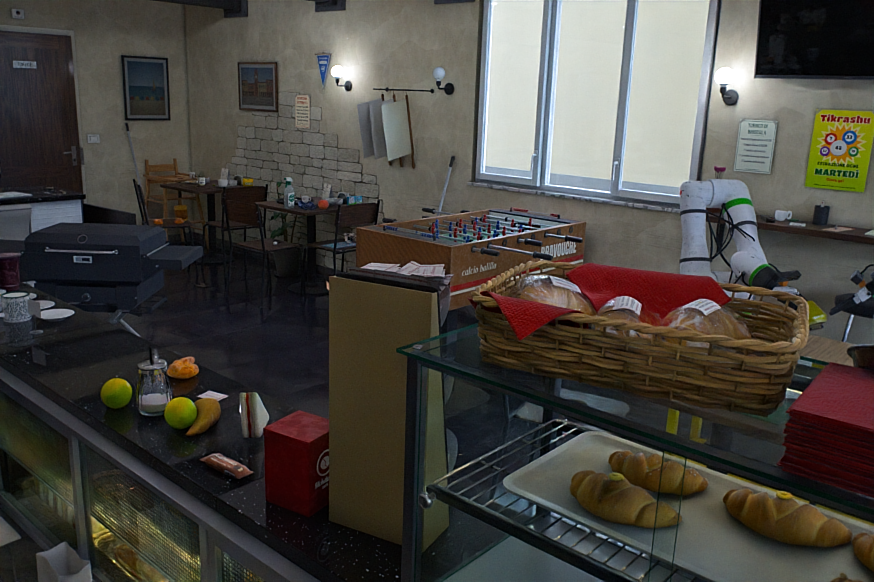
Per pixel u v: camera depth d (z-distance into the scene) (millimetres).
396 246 4415
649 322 984
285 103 7197
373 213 6323
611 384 867
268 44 7232
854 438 654
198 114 8215
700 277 1039
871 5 3809
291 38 6996
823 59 4027
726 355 796
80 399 1908
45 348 2261
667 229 4858
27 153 7146
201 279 6915
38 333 2387
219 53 7781
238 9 7375
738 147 4470
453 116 5874
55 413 1906
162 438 1713
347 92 6617
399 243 4395
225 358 4928
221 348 5113
